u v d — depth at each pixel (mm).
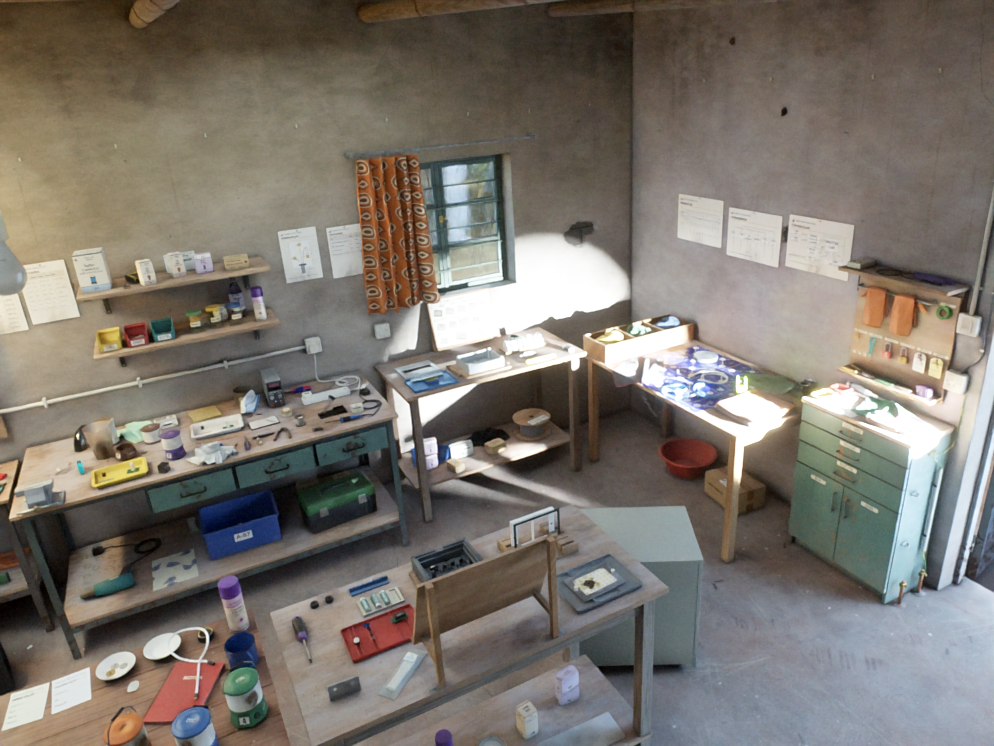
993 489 3321
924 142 3035
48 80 3197
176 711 1907
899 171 3166
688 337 4637
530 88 4338
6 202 3263
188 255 3635
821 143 3496
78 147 3334
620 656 3075
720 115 4048
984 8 2702
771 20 3590
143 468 3348
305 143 3818
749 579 3647
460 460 4564
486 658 2099
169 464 3381
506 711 2727
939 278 3040
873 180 3291
